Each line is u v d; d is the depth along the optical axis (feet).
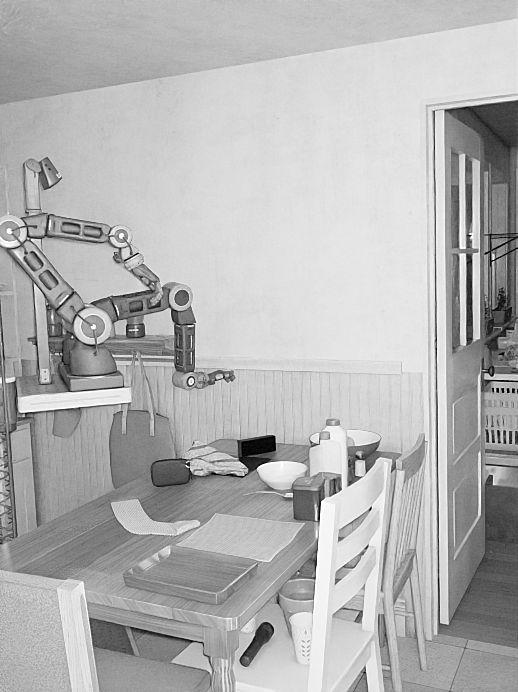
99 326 7.261
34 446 11.998
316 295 9.593
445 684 8.473
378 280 9.214
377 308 9.260
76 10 7.422
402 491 7.383
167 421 10.593
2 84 10.269
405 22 8.180
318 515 6.918
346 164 9.223
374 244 9.184
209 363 10.365
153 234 10.561
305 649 6.226
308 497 6.916
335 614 9.943
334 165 9.291
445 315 9.306
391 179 9.001
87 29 8.025
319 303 9.587
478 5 7.712
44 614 4.523
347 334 9.470
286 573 5.877
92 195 10.941
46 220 7.085
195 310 10.403
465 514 10.688
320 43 8.855
